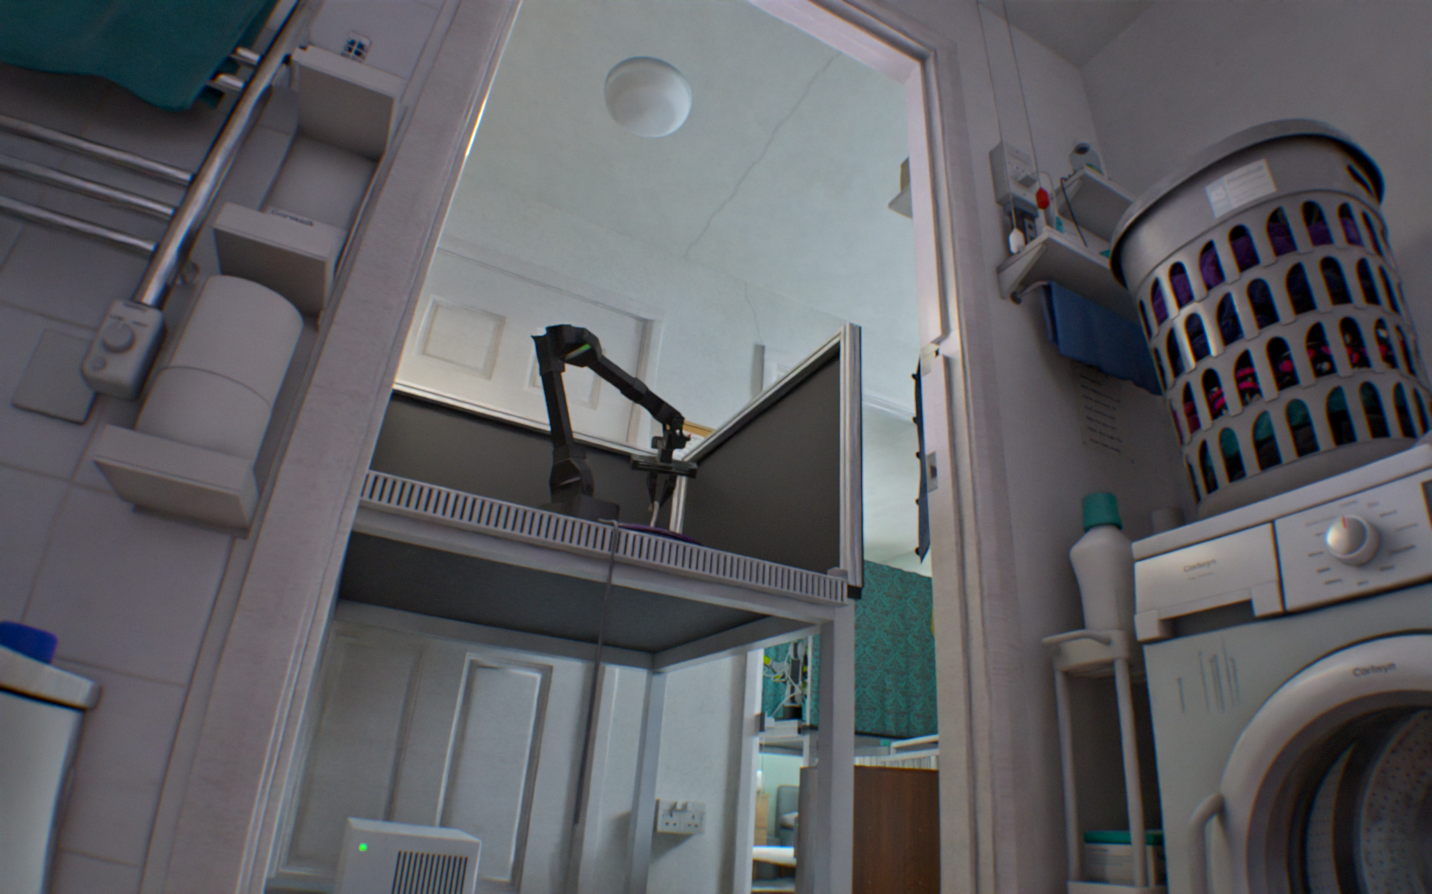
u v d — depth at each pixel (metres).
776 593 1.289
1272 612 0.801
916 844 1.832
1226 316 1.002
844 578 1.382
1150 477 1.417
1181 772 0.852
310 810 1.677
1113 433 1.409
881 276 2.876
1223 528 0.900
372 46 0.954
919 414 1.562
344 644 1.853
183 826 0.563
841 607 1.365
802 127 2.268
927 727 3.814
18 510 0.594
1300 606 0.774
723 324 2.825
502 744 1.941
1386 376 0.841
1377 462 0.751
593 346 1.477
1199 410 1.019
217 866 0.565
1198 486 1.016
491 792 1.884
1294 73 1.392
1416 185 1.132
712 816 2.123
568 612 1.656
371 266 0.828
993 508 1.154
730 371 2.757
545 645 1.923
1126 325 1.438
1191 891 0.793
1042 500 1.238
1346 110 1.275
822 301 3.042
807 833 2.019
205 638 0.636
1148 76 1.762
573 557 1.159
